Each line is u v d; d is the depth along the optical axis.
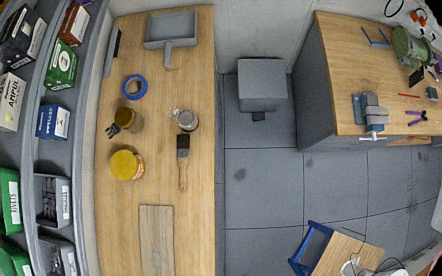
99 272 0.968
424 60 0.904
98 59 1.072
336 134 1.030
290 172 1.864
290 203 1.827
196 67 1.087
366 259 1.187
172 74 1.090
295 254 1.757
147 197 1.014
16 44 0.367
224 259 1.795
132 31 1.150
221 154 1.780
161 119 1.061
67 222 0.583
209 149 1.026
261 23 1.312
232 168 1.902
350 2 0.975
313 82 1.360
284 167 1.873
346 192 1.799
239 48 1.614
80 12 0.653
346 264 1.189
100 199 1.027
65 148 0.653
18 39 0.370
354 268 1.083
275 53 1.661
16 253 0.342
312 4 1.081
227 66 1.891
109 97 1.099
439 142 1.518
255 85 1.579
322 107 1.235
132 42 1.138
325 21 1.105
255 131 1.933
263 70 1.591
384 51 1.058
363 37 1.078
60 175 0.642
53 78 0.595
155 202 1.008
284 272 1.739
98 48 1.059
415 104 0.998
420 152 1.771
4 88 0.373
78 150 0.641
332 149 1.643
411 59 0.988
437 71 0.978
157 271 0.941
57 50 0.562
